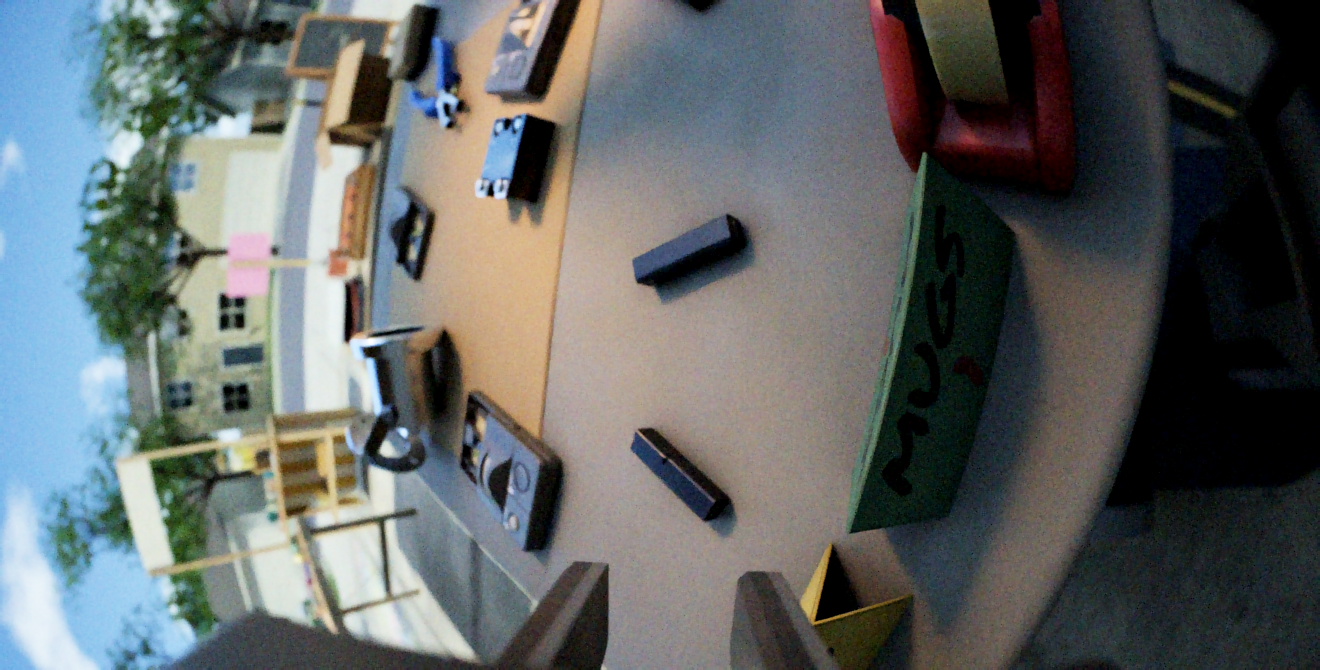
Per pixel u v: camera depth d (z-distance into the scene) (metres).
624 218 0.228
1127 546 0.486
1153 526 0.447
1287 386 0.132
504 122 0.257
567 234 0.263
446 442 0.436
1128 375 0.088
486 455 0.333
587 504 0.289
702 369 0.211
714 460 0.214
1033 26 0.050
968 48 0.063
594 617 0.086
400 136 0.465
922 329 0.100
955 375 0.113
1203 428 0.292
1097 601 0.530
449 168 0.368
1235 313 0.162
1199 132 0.205
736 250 0.186
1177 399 0.319
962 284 0.101
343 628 1.717
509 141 0.254
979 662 0.135
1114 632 0.502
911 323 0.097
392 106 1.356
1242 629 0.292
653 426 0.239
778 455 0.190
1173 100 0.217
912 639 0.155
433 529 2.611
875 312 0.149
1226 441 0.264
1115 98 0.060
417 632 3.325
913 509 0.127
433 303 0.420
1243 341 0.172
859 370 0.158
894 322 0.115
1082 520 0.106
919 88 0.089
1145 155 0.061
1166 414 0.335
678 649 0.250
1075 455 0.105
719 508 0.212
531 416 0.319
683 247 0.191
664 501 0.242
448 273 0.389
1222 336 0.200
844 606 0.176
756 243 0.178
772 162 0.163
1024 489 0.120
